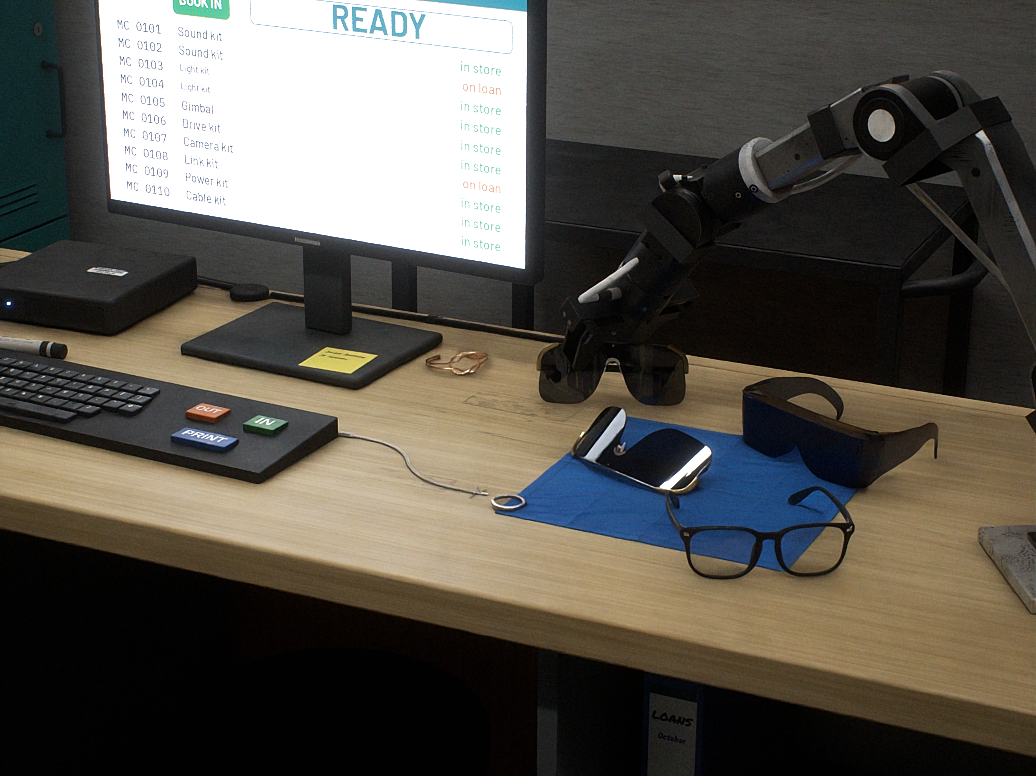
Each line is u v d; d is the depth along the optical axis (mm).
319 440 1950
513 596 1665
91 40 3911
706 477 1890
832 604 1656
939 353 3400
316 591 1738
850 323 3449
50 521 1839
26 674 2188
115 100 2236
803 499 1847
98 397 2018
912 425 2018
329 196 2138
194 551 1780
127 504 1830
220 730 2063
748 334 3533
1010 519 1812
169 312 2324
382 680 2161
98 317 2238
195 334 2255
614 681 1813
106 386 2043
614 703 1821
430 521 1800
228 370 2150
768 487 1871
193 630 2479
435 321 2294
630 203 3133
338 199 2134
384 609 1714
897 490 1870
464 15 1997
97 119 3962
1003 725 1511
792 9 3323
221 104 2169
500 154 2025
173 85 2192
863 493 1863
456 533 1777
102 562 2284
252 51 2130
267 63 2125
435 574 1702
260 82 2137
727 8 3368
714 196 1845
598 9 3462
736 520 1803
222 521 1798
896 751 2197
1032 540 1728
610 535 1774
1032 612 1640
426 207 2085
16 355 2131
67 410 1997
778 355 3522
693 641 1600
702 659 1601
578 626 1639
